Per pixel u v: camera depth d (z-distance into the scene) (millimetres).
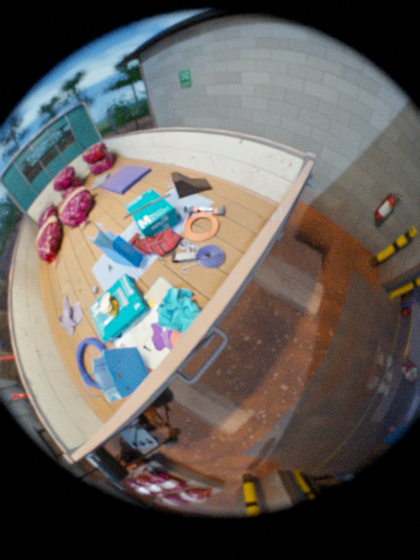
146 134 914
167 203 714
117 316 531
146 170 1064
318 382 933
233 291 244
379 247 1329
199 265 686
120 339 541
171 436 733
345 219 1580
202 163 941
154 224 681
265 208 826
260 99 976
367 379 759
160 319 559
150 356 513
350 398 714
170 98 1394
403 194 574
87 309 603
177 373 254
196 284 648
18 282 388
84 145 1157
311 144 1149
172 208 695
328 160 1160
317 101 618
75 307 604
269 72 556
